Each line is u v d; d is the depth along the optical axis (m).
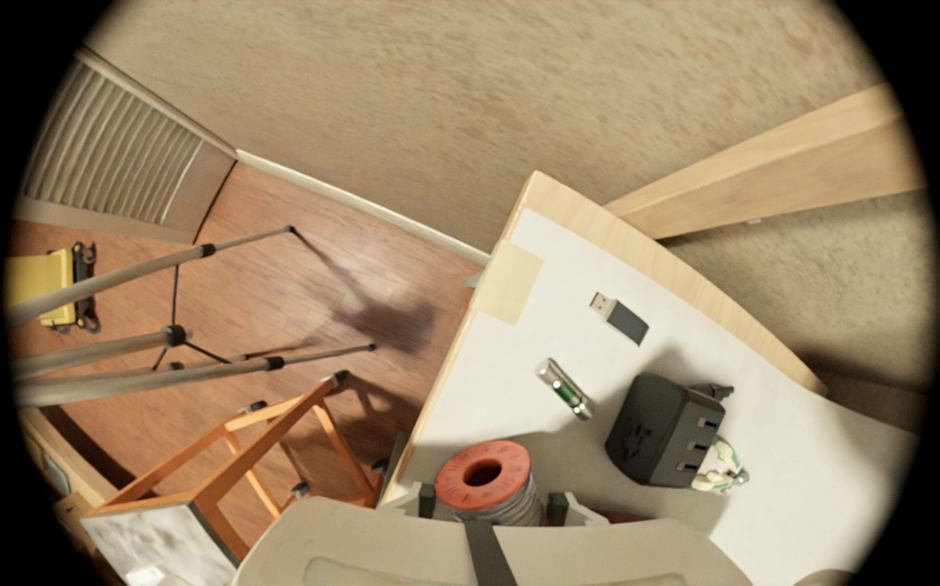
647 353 0.196
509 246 0.179
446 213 0.521
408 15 0.114
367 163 0.406
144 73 0.246
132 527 0.201
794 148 0.064
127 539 0.198
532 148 0.207
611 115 0.136
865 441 0.160
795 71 0.054
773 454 0.225
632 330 0.184
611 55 0.098
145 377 0.228
